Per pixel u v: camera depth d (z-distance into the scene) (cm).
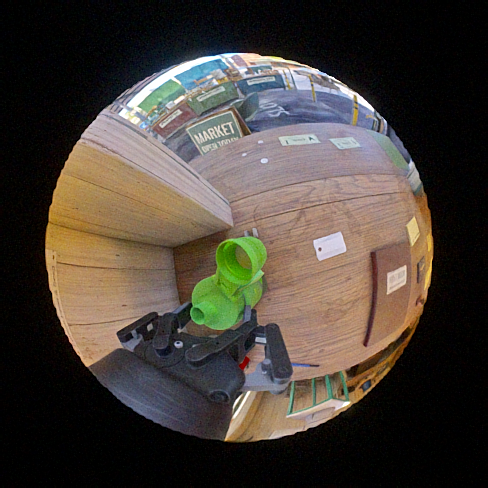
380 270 17.7
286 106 133.8
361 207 23.2
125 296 23.0
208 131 79.3
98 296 15.0
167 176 14.9
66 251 7.4
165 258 41.4
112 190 10.3
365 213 22.6
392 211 17.3
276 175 34.0
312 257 28.2
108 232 19.8
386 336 11.0
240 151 40.2
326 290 25.7
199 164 47.5
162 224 25.8
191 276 40.7
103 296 16.5
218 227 35.5
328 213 27.5
